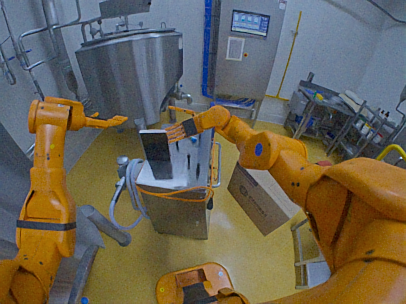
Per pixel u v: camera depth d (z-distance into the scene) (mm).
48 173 243
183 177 803
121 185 880
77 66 1627
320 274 867
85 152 2146
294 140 310
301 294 73
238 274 1128
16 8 473
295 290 960
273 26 1330
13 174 276
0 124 286
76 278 517
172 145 972
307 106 2357
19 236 171
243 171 1339
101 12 964
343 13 1008
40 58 1033
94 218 821
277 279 1059
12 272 75
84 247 528
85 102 2001
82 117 385
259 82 1949
